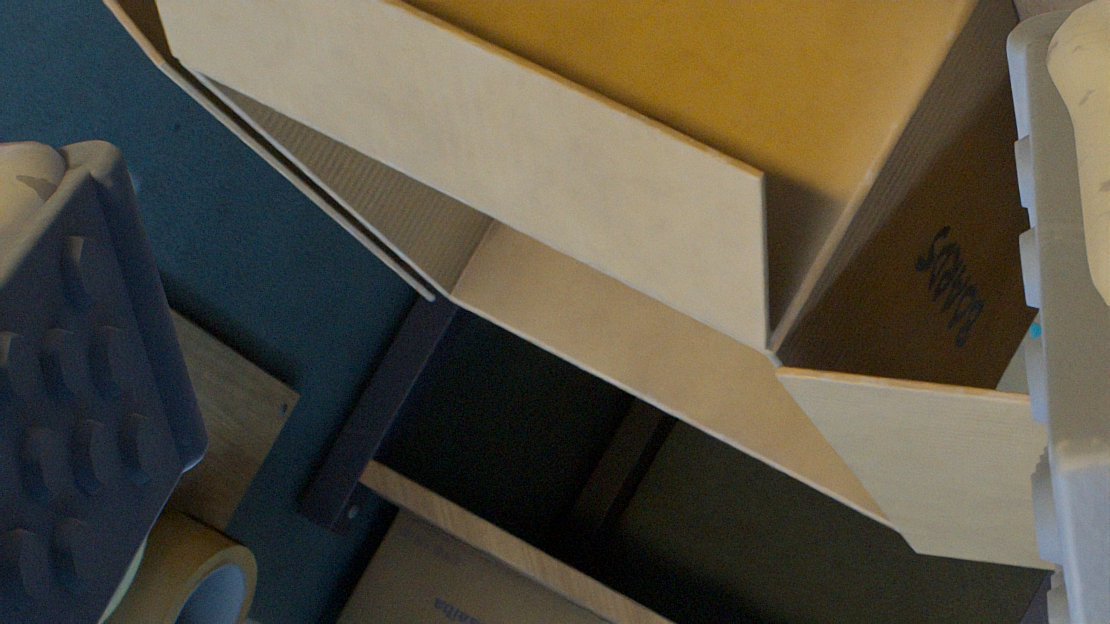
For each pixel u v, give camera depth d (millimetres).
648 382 1149
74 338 102
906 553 2277
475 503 2098
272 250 1602
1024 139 100
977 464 920
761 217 765
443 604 1902
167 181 1452
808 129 842
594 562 2317
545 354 2078
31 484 98
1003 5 869
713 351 1147
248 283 1595
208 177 1491
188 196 1481
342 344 1751
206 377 1578
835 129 841
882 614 2271
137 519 108
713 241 790
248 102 933
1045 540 78
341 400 1791
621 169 783
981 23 857
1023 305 1099
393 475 1784
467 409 1993
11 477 96
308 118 862
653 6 858
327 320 1715
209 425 1611
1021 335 1122
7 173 103
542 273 1165
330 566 1906
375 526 1944
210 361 1573
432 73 795
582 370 2166
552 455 2198
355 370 1788
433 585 1907
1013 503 981
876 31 844
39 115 1308
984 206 970
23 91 1284
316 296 1684
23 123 1298
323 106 850
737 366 1144
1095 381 78
